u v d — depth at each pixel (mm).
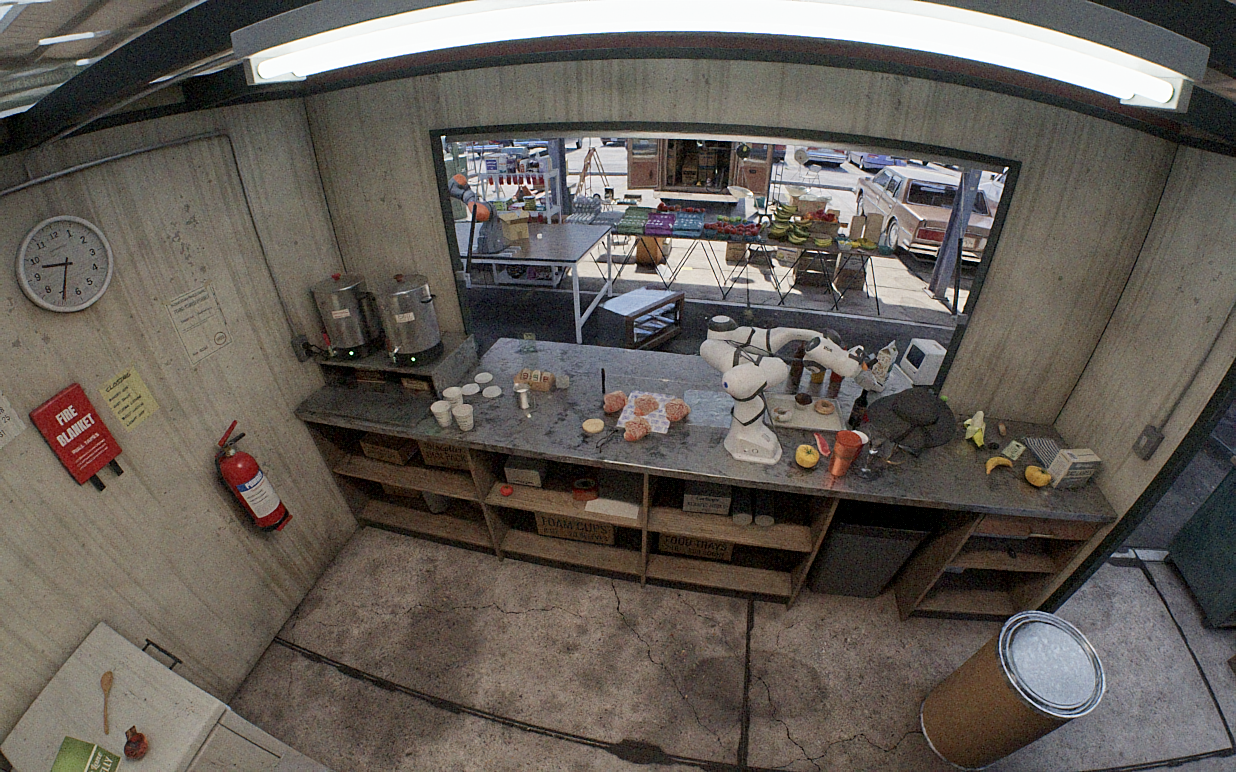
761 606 2164
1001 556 1770
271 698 1664
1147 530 2340
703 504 2009
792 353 4306
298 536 2056
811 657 1929
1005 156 1345
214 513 1585
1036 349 1716
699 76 1436
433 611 2121
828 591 2187
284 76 570
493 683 1839
